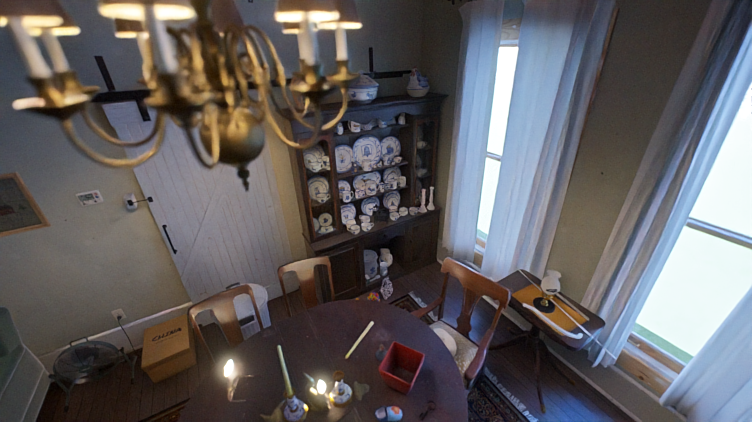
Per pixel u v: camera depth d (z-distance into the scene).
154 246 2.484
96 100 1.888
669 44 1.486
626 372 2.107
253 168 2.593
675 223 1.587
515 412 2.169
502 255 2.736
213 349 2.700
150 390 2.374
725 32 1.244
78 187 2.077
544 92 2.003
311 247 2.751
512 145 2.337
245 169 0.964
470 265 3.262
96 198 2.134
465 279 2.136
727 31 1.256
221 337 2.814
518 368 2.477
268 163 2.644
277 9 0.582
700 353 1.628
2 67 1.684
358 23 0.833
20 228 1.990
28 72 1.744
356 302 2.168
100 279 2.370
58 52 0.719
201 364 2.570
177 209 2.408
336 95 2.784
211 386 1.638
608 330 1.992
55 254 2.155
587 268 2.162
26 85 1.760
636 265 1.752
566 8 1.759
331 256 2.831
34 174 1.932
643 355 1.997
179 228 2.472
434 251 3.637
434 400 1.549
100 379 2.459
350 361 1.757
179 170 2.308
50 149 1.926
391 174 3.201
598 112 1.841
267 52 2.356
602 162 1.896
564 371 2.441
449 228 3.276
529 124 2.168
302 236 3.201
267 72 0.959
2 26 1.625
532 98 2.085
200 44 0.773
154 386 2.403
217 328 2.907
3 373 1.883
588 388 2.313
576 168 2.045
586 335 1.894
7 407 1.832
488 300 3.136
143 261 2.485
